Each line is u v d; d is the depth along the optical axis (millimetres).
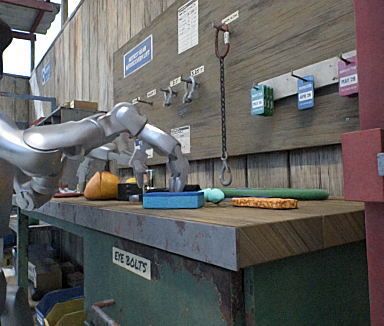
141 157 663
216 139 1282
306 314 410
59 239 3212
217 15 1287
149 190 812
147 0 1840
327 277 440
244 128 1158
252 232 350
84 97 2723
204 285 401
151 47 1721
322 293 432
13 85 4687
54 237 3327
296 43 985
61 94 3320
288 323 390
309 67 929
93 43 2561
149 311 512
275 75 1049
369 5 252
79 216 753
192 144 1411
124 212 554
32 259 2694
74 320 1498
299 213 446
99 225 649
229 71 1226
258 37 1110
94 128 600
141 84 1809
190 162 1481
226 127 1235
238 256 335
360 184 229
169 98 1469
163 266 479
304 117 959
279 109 1034
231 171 1260
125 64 1983
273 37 1058
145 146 665
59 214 897
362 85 256
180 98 1492
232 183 1254
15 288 777
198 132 1378
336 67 863
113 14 2239
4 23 685
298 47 979
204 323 399
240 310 370
